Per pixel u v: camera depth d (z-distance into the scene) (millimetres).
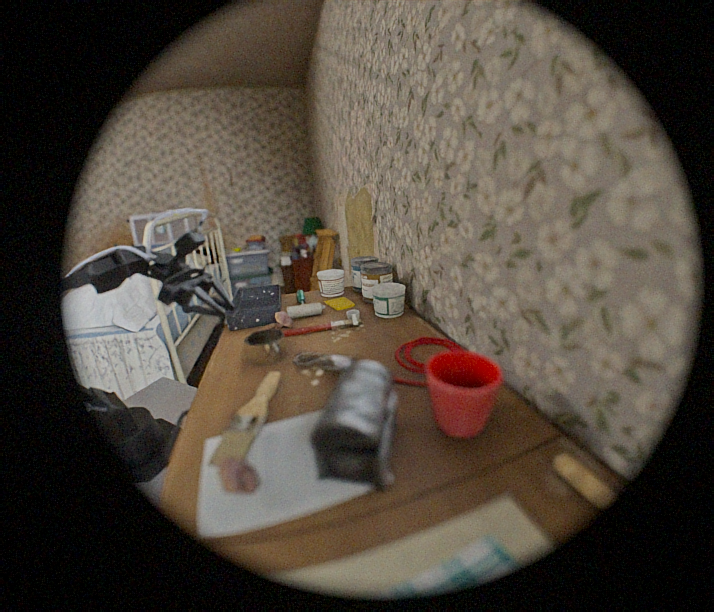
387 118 959
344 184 1776
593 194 335
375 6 906
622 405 321
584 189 346
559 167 376
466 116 555
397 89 847
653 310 280
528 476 320
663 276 265
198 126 3198
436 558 237
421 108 725
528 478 317
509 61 420
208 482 320
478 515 279
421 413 446
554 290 416
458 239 649
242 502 297
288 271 3083
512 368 526
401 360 601
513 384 528
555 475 315
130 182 3092
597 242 340
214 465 338
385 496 310
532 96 394
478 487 313
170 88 2925
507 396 472
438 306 784
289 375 561
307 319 835
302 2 1796
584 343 374
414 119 772
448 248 696
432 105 671
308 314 843
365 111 1183
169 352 1347
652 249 274
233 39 2179
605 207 322
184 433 401
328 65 1839
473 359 440
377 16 905
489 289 566
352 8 1164
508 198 483
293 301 996
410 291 964
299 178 3763
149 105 2923
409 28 709
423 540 257
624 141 282
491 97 478
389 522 279
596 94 299
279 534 263
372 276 909
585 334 371
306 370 577
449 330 742
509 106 442
